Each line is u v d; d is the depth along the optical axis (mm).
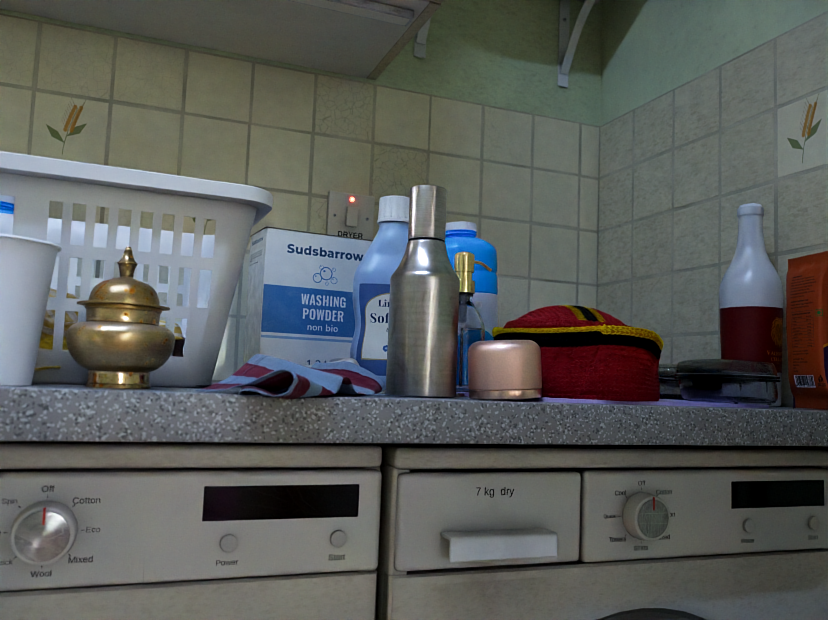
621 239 1434
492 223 1421
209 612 680
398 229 962
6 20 1140
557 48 1504
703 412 794
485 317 1076
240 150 1256
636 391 807
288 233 1073
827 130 1020
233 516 690
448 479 749
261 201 769
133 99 1200
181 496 675
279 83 1289
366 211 1322
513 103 1457
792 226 1064
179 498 674
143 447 669
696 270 1238
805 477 922
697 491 860
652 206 1355
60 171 690
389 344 779
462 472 761
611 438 749
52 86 1157
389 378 772
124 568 654
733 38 1197
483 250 1082
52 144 1152
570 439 732
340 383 663
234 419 617
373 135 1346
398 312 769
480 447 775
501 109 1446
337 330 1097
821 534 925
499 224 1427
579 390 798
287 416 633
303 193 1291
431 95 1394
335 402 649
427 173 1380
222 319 781
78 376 728
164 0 1091
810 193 1039
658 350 835
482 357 753
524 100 1467
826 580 928
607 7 1532
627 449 835
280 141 1282
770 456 906
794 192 1064
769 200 1106
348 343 1104
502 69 1454
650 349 808
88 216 717
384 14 1081
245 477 697
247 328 1109
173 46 1229
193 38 1212
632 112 1428
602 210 1499
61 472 645
